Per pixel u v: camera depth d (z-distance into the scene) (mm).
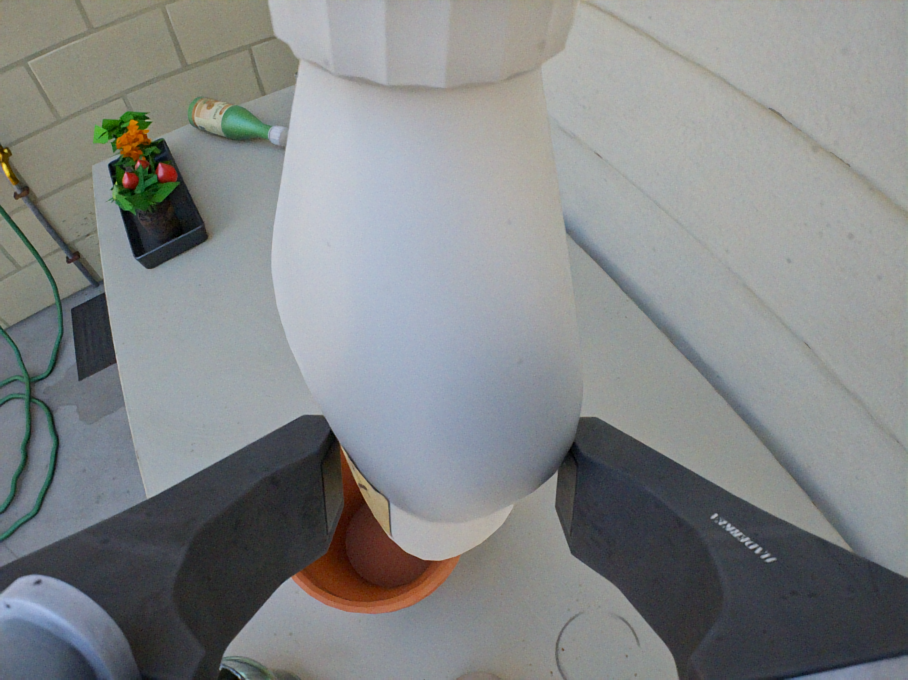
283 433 109
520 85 56
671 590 79
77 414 1366
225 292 584
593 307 562
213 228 646
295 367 525
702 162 421
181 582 62
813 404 420
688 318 529
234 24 1300
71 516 1193
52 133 1221
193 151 748
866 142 281
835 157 312
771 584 59
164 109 1371
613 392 502
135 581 59
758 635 51
